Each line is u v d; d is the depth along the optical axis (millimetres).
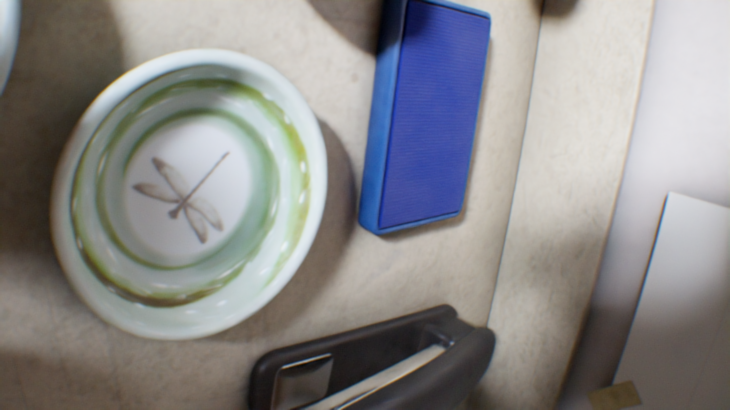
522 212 323
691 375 253
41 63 125
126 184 144
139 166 146
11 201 129
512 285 336
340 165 215
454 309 304
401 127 214
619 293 293
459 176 255
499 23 265
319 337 237
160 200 154
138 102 135
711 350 244
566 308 306
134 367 172
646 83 264
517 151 316
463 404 376
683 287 254
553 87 294
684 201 249
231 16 161
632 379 282
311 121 168
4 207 128
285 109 166
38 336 144
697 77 242
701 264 245
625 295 290
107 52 137
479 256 320
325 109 200
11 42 100
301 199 183
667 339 263
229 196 172
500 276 343
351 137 214
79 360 156
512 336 341
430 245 278
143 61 145
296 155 178
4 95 120
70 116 135
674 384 261
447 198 253
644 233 277
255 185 177
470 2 243
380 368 266
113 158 138
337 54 196
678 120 253
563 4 279
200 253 170
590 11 267
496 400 358
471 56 234
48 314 144
